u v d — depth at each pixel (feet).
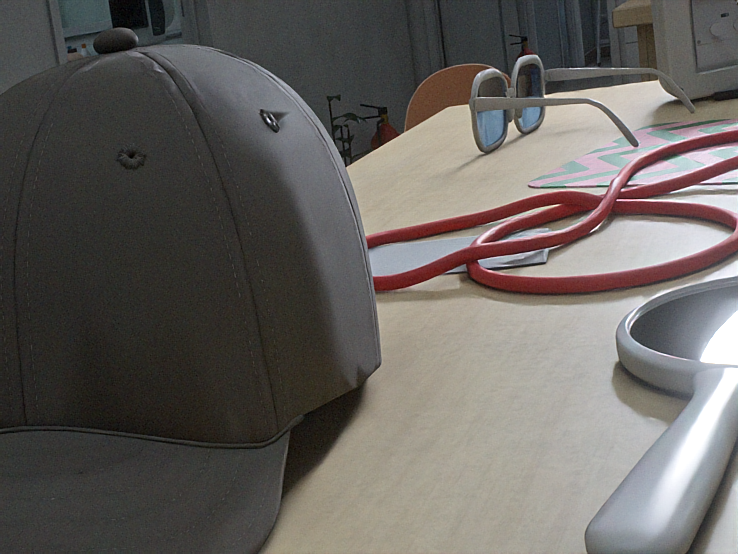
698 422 1.182
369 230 2.534
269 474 1.229
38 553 1.091
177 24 22.220
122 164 1.259
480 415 1.413
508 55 26.670
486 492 1.209
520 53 26.714
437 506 1.198
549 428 1.339
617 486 1.171
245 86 1.419
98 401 1.226
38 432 1.237
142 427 1.223
